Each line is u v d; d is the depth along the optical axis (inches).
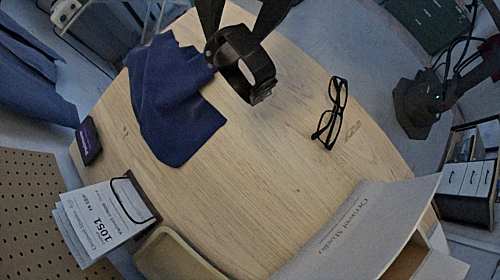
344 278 5.01
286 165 11.51
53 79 11.85
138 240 10.59
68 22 15.97
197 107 11.47
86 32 31.88
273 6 4.34
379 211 6.86
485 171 19.39
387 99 16.68
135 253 9.72
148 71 11.23
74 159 11.58
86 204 6.95
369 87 16.84
